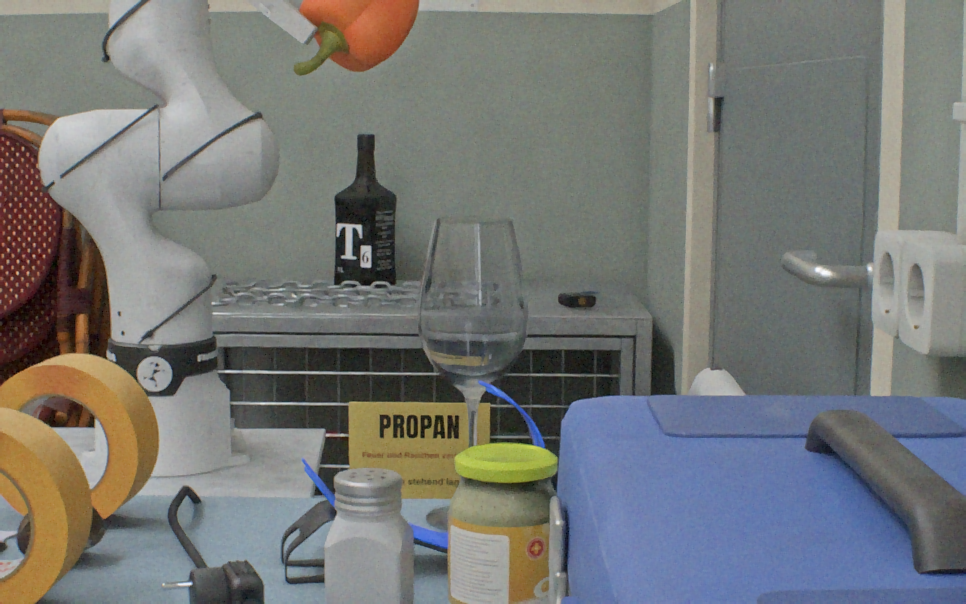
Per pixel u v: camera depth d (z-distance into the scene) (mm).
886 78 1138
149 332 1572
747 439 611
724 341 2105
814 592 413
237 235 2761
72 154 1539
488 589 864
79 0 2696
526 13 2711
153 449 1110
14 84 2716
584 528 543
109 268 1589
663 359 2525
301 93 2726
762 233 1815
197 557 1008
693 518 495
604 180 2755
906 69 1080
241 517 1135
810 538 472
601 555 485
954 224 969
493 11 2710
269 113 2730
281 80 2722
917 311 924
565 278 2780
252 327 2340
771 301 1756
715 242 2174
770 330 1760
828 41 1473
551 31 2716
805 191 1573
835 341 1434
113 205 1550
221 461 1629
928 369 1025
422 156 2745
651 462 572
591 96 2733
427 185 2753
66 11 2699
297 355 2794
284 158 2742
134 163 1548
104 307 2629
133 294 1575
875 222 1274
